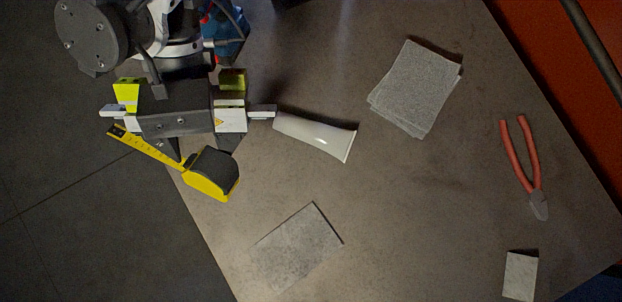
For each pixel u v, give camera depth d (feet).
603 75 2.029
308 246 2.367
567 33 2.398
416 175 2.434
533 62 2.806
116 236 5.174
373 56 2.512
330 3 2.548
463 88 2.491
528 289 2.279
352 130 2.347
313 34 2.527
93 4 0.975
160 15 1.111
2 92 5.372
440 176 2.433
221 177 1.554
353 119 2.470
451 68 2.379
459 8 2.546
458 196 2.421
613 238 2.396
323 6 2.546
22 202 5.218
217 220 2.404
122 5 1.046
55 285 5.108
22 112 5.343
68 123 5.328
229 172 1.582
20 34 5.457
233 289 2.362
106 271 5.127
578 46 2.373
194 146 2.451
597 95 2.436
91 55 1.065
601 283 5.119
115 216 5.200
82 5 0.984
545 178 2.433
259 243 2.369
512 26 2.810
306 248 2.366
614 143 2.512
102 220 5.195
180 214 5.204
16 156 5.281
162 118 1.165
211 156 1.562
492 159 2.445
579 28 2.041
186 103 1.187
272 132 2.461
